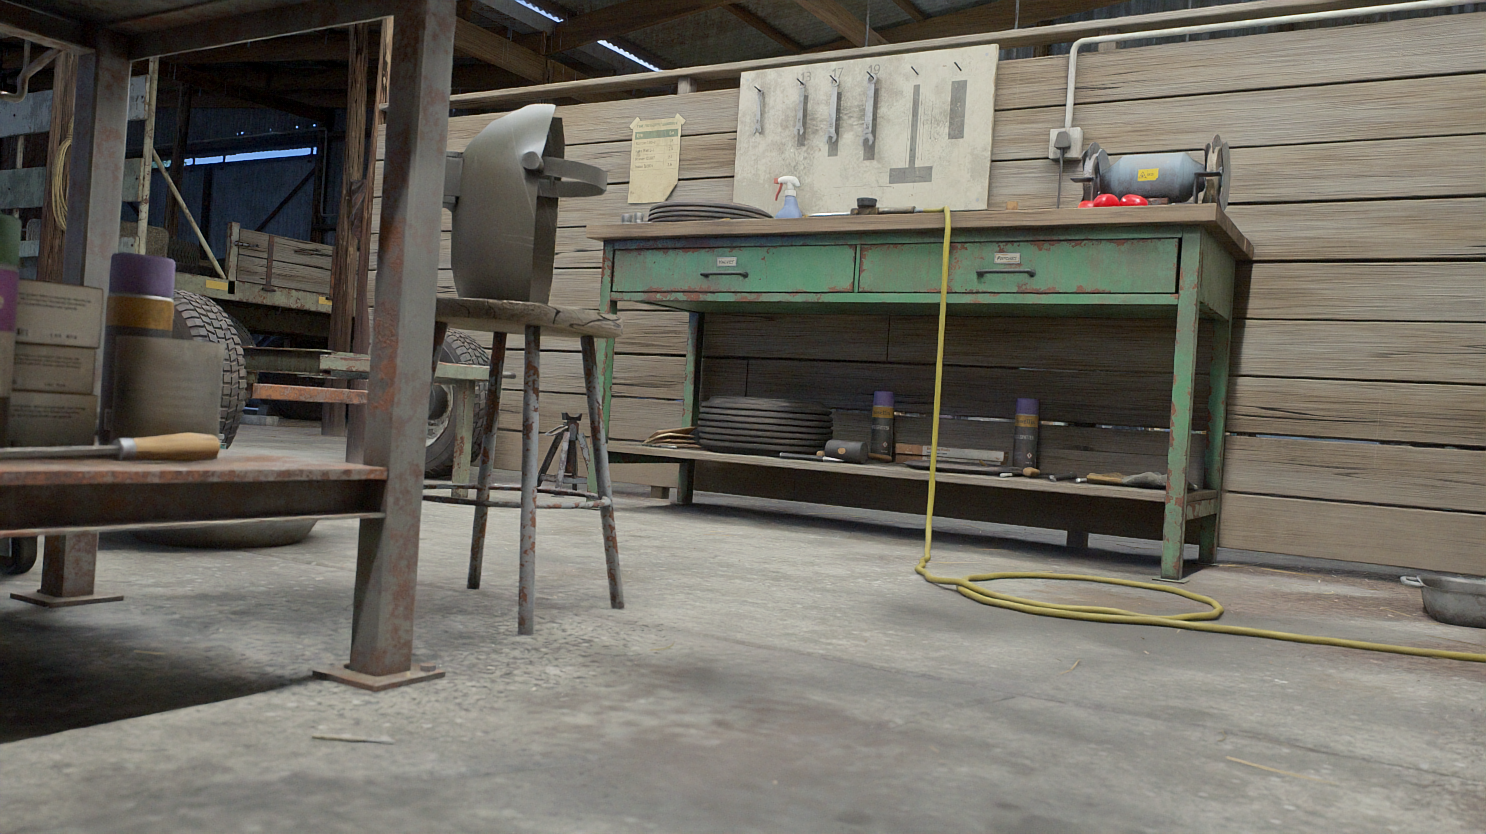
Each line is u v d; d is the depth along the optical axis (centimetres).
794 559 259.2
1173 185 291.6
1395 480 291.2
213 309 338.9
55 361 110.7
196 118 1435.2
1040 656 164.8
